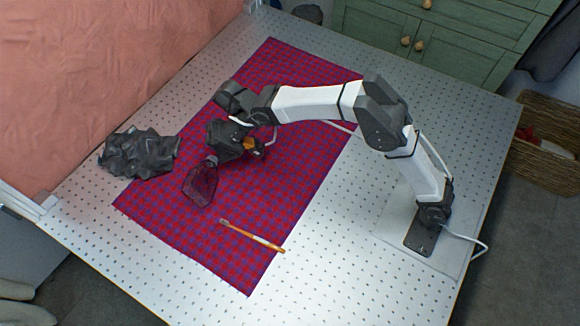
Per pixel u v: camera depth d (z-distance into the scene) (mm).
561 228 1738
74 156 986
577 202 1809
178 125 1084
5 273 1335
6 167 829
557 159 1635
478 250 1685
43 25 757
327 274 852
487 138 1057
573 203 1806
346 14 1668
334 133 1063
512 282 1608
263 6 1377
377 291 840
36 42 761
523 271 1633
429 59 1608
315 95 670
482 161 1011
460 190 965
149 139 1008
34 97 812
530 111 1881
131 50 989
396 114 645
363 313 807
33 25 740
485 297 1576
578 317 1532
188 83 1172
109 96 997
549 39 1428
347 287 836
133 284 843
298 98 689
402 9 1490
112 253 881
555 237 1715
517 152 1721
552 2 1185
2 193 811
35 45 762
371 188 969
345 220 922
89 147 1021
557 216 1770
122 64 982
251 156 1023
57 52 811
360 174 992
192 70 1203
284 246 888
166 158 970
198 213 934
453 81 1170
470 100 1127
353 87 638
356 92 626
